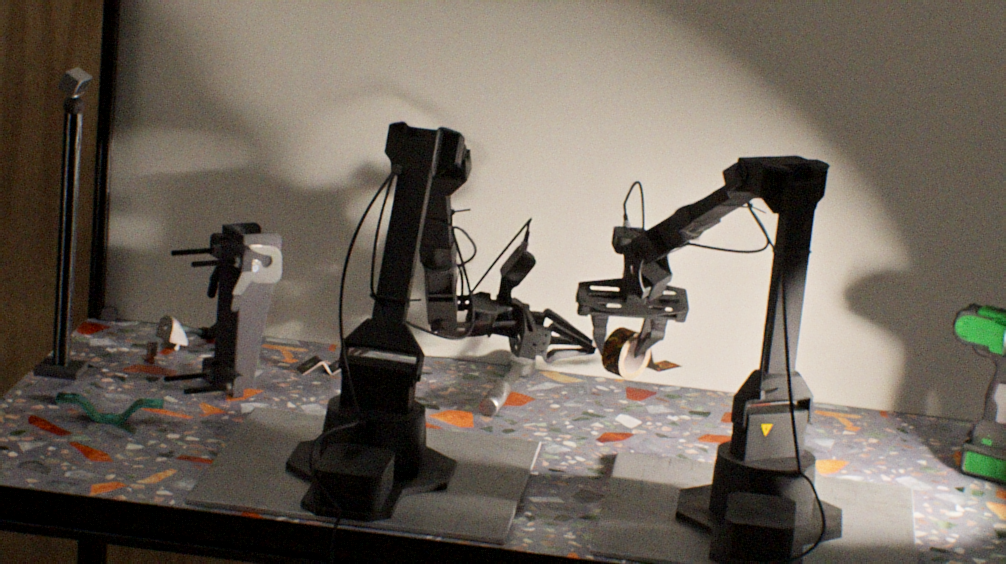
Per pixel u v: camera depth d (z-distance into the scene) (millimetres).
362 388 3326
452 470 3356
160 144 3881
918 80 3717
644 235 3460
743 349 3841
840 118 3744
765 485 3238
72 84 3549
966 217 3754
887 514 3364
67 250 3617
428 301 3609
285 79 3834
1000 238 3755
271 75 3835
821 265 3797
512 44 3779
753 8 3723
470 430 3578
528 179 3823
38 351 4230
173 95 3861
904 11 3697
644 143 3788
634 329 3855
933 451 3666
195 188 3890
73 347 3791
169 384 3661
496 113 3806
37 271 4198
